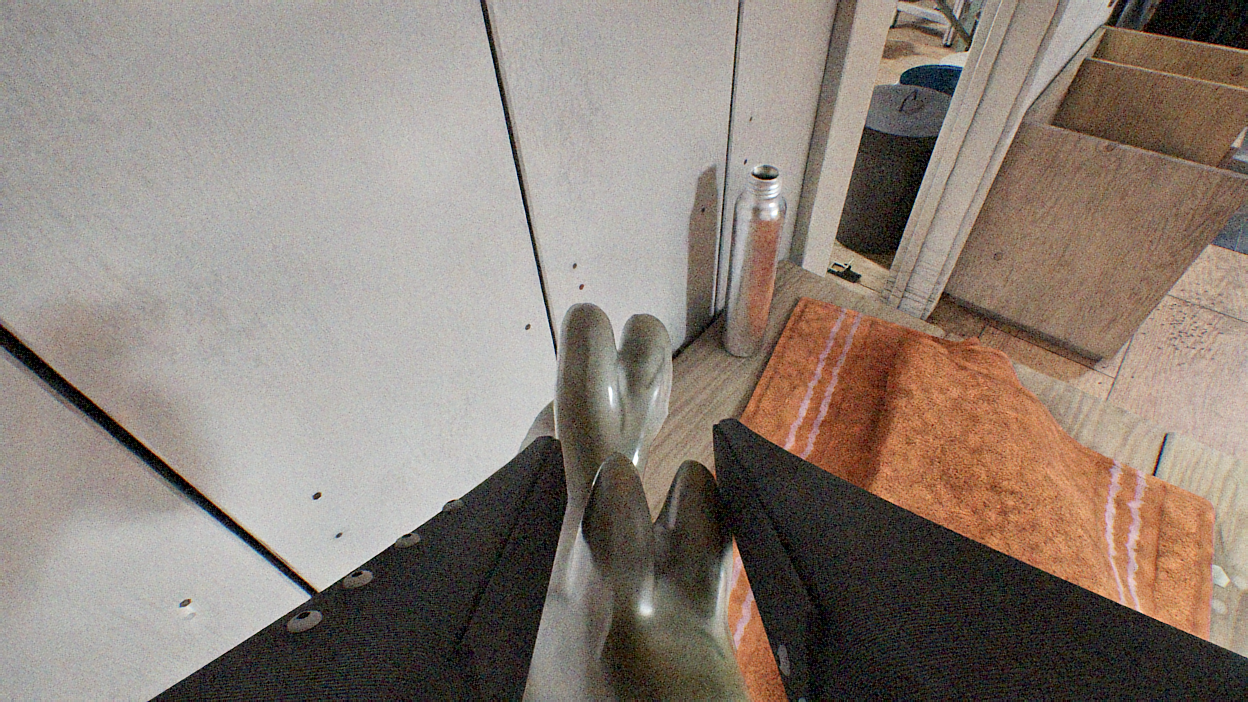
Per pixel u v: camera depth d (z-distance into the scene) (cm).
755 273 41.1
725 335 47.1
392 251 23.6
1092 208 134.3
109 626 21.7
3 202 14.4
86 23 14.1
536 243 30.2
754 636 32.8
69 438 17.9
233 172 17.9
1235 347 156.8
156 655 23.8
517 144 26.2
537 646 10.2
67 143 14.8
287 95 18.1
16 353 16.5
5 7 13.0
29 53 13.6
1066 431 41.6
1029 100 124.8
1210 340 158.8
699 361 47.5
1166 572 34.1
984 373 41.4
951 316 169.0
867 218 180.5
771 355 47.2
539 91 25.6
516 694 6.0
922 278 158.2
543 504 8.4
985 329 164.9
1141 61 168.4
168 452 20.4
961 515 34.7
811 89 45.9
